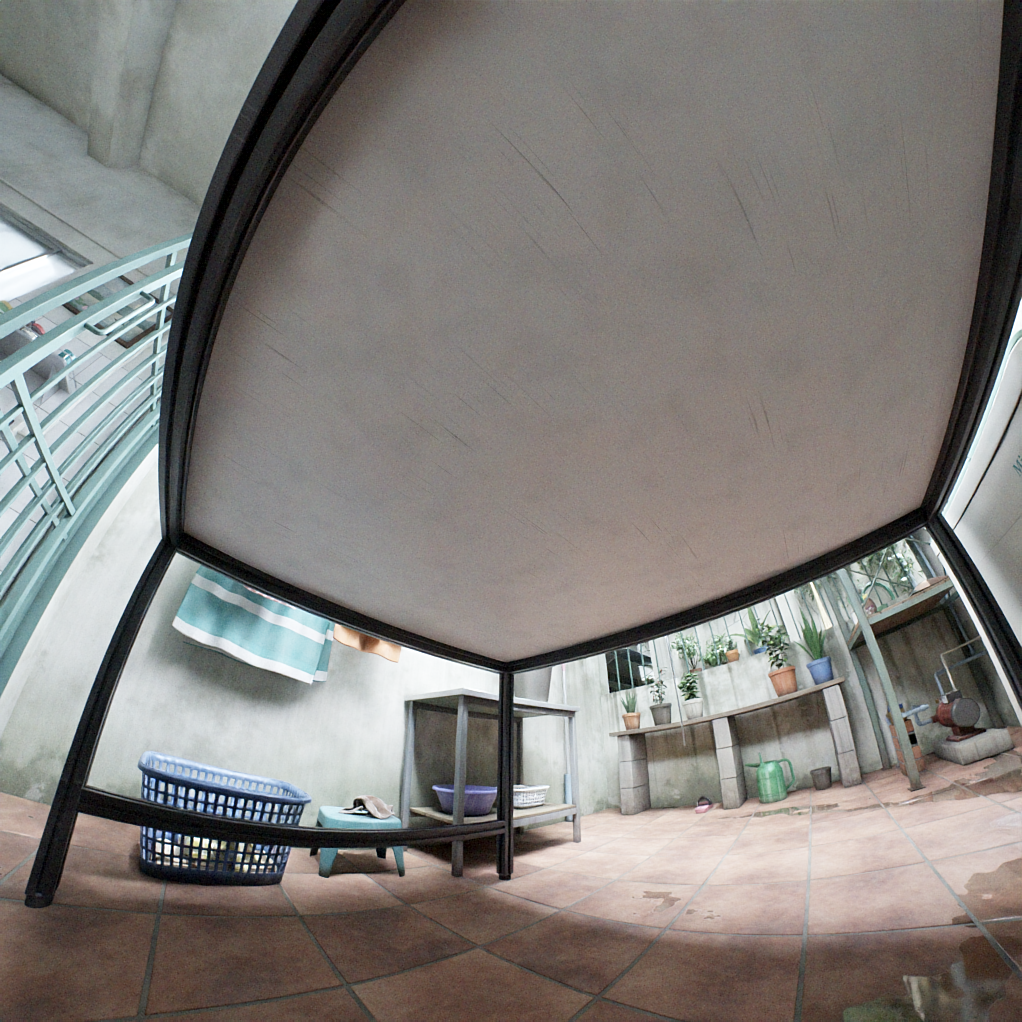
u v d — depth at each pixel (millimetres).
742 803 1432
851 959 180
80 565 629
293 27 75
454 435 444
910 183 133
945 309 215
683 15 89
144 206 1022
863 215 176
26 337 466
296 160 173
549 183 214
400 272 275
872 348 289
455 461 481
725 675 2073
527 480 513
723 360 343
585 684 2609
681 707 2184
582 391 391
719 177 190
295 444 442
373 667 1441
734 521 592
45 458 334
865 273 222
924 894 217
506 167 203
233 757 832
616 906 587
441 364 361
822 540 650
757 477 496
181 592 930
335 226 230
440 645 1112
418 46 116
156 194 1094
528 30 110
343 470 489
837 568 681
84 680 549
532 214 237
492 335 335
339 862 788
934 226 152
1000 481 306
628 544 649
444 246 258
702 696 2116
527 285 292
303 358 338
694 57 113
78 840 284
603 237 251
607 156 191
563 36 113
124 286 921
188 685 826
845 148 135
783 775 1357
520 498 545
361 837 621
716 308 295
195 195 1305
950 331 233
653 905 559
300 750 1028
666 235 243
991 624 335
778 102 125
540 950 413
